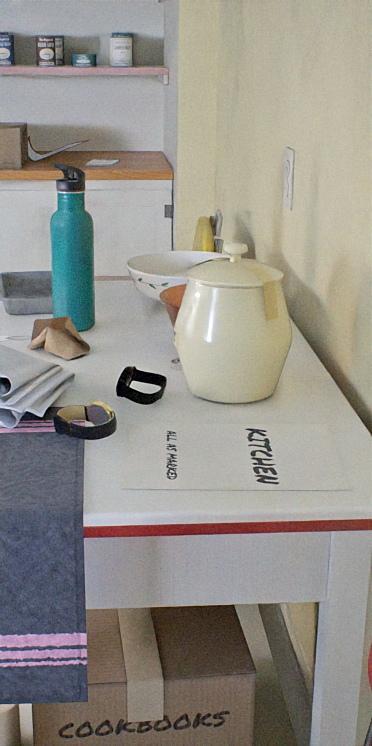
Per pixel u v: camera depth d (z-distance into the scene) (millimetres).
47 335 1559
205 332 1326
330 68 1574
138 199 3279
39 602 1077
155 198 3282
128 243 3334
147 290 1822
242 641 1394
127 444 1233
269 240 2162
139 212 3302
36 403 1284
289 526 1075
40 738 1319
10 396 1248
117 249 3339
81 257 1644
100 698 1309
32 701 1119
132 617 1446
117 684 1306
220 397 1362
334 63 1547
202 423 1303
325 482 1133
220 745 1360
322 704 1207
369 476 1151
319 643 1216
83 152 3693
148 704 1320
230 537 1134
